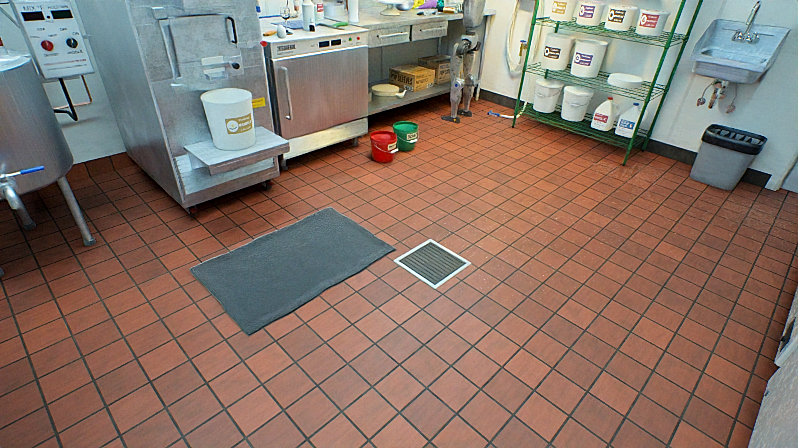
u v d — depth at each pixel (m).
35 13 1.823
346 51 2.960
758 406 1.667
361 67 3.113
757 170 3.233
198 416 1.529
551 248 2.469
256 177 2.674
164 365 1.698
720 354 1.874
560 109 4.016
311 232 2.483
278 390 1.629
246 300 2.006
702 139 3.157
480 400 1.633
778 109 3.021
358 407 1.586
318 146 3.157
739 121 3.202
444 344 1.851
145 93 2.119
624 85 3.310
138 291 2.031
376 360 1.765
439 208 2.779
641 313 2.063
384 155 3.247
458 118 4.052
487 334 1.909
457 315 1.997
